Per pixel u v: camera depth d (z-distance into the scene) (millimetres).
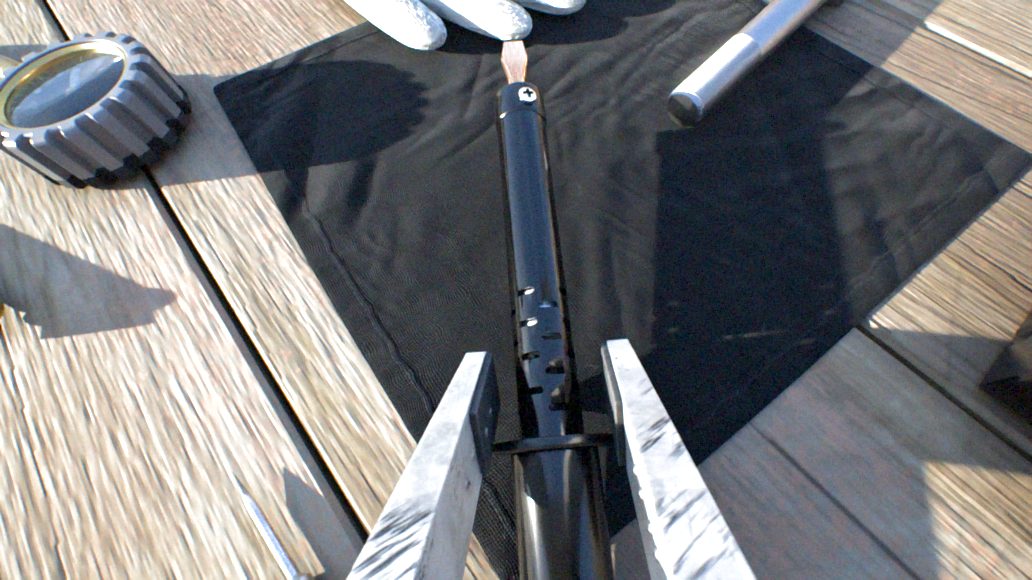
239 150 206
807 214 180
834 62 219
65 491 143
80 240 187
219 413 153
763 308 163
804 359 154
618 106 210
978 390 148
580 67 223
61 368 162
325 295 172
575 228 181
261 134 209
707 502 72
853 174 188
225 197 194
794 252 173
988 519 132
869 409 147
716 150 197
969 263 169
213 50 239
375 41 237
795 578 127
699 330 160
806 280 167
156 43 244
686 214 182
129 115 186
